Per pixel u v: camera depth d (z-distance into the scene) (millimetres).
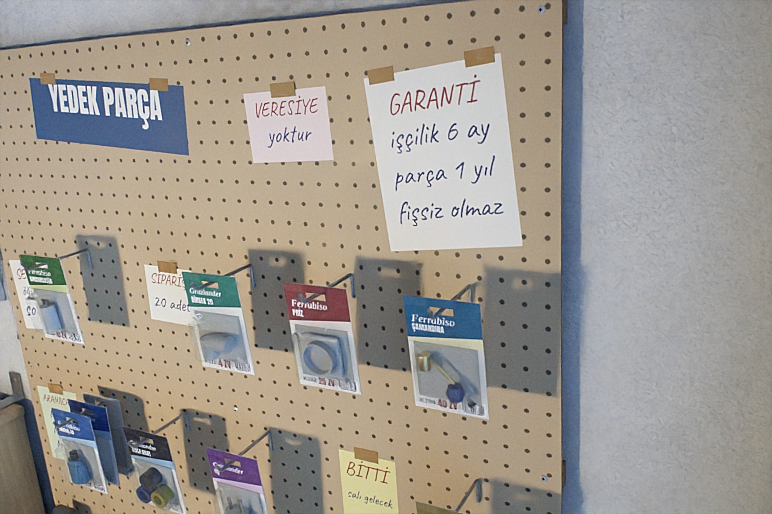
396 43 785
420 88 784
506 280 796
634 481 810
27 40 1096
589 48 713
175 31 927
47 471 1382
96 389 1203
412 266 849
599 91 719
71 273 1155
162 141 986
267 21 883
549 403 811
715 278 713
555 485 834
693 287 725
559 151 731
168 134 978
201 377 1074
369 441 951
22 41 1102
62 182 1108
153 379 1128
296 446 1018
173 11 948
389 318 884
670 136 699
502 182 767
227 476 978
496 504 881
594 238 760
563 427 835
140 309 1099
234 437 1074
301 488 1034
